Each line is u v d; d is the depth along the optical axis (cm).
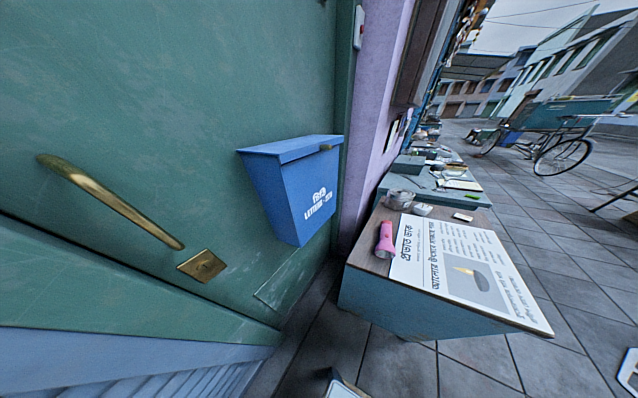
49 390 17.4
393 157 146.7
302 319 85.8
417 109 146.1
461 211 62.7
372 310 64.1
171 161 19.0
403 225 55.2
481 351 72.5
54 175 12.9
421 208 59.1
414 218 58.7
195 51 17.4
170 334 23.0
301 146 26.0
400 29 35.7
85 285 14.0
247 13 20.2
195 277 27.1
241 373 60.3
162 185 19.1
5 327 11.6
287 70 28.4
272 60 25.4
